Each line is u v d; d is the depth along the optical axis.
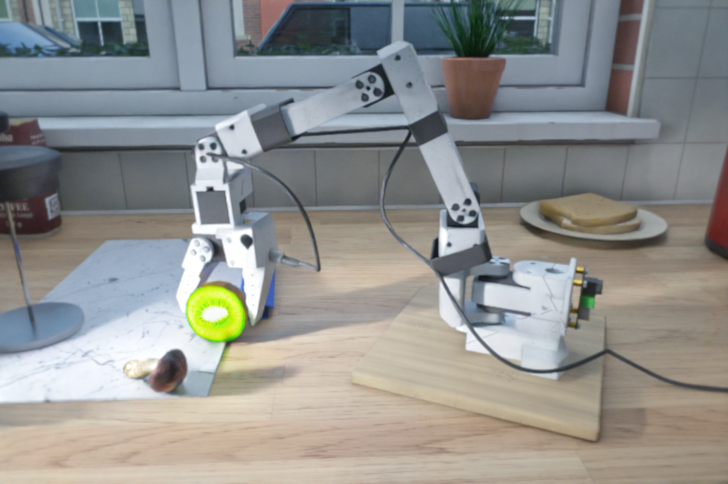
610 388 0.450
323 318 0.564
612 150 0.909
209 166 0.448
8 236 0.789
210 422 0.412
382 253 0.733
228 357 0.496
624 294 0.614
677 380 0.460
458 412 0.422
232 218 0.453
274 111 0.427
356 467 0.368
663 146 0.911
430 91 0.426
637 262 0.700
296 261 0.480
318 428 0.405
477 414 0.419
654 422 0.410
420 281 0.648
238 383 0.458
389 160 0.897
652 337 0.526
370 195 0.915
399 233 0.808
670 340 0.520
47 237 0.798
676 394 0.442
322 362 0.487
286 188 0.428
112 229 0.830
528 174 0.916
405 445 0.388
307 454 0.380
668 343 0.515
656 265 0.691
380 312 0.576
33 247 0.760
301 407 0.428
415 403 0.432
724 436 0.395
